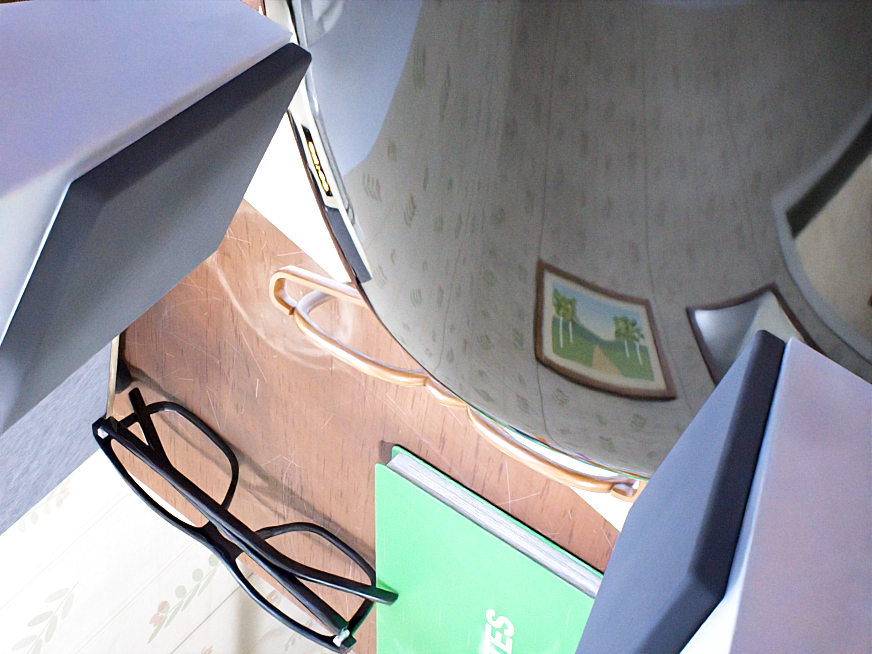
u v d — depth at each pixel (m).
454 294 0.251
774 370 0.102
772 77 0.194
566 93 0.207
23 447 0.661
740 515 0.086
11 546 0.949
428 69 0.220
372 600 0.660
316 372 0.628
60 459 0.701
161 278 0.107
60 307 0.088
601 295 0.230
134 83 0.093
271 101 0.107
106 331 0.101
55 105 0.086
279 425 0.674
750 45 0.192
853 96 0.194
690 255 0.218
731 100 0.198
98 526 1.027
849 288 0.217
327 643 0.659
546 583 0.582
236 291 0.633
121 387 0.740
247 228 0.601
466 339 0.259
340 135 0.249
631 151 0.209
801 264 0.215
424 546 0.626
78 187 0.084
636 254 0.222
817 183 0.205
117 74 0.093
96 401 0.691
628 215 0.217
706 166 0.206
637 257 0.222
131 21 0.100
